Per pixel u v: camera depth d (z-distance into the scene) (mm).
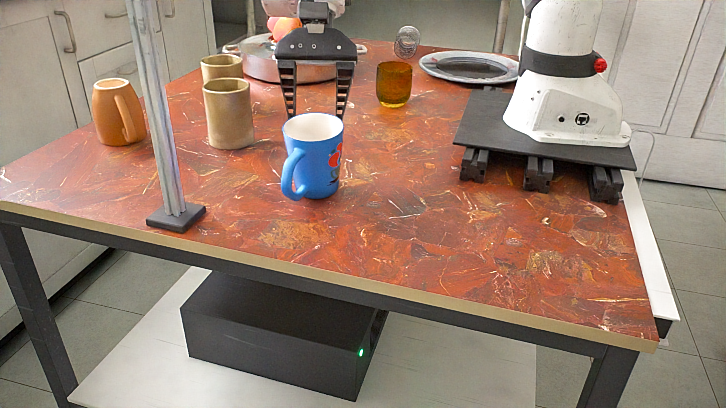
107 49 1537
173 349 1153
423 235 732
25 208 772
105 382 1072
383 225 751
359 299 682
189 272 1381
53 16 1328
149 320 1227
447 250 704
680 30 2071
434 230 744
